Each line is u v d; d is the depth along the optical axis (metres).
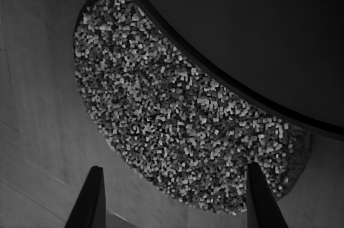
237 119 0.238
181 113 0.254
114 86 0.267
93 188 0.205
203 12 0.112
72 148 0.330
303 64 0.106
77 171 0.338
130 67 0.255
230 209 0.265
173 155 0.268
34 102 0.328
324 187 0.251
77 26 0.266
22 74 0.321
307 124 0.110
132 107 0.266
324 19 0.100
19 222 2.259
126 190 0.323
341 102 0.105
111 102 0.274
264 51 0.109
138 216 0.329
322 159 0.244
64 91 0.310
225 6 0.109
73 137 0.325
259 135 0.236
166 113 0.258
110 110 0.276
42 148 0.345
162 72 0.247
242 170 0.250
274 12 0.104
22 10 0.296
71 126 0.321
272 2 0.104
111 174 0.323
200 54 0.117
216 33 0.113
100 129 0.309
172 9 0.116
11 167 2.098
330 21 0.099
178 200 0.304
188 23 0.115
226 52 0.114
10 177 2.134
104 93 0.274
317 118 0.109
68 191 1.984
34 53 0.307
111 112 0.277
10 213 2.261
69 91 0.308
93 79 0.272
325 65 0.104
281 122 0.231
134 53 0.250
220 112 0.241
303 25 0.102
